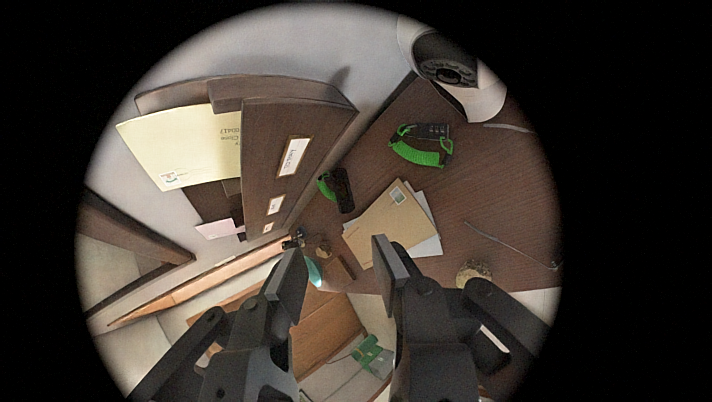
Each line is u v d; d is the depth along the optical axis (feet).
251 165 0.451
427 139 0.515
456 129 0.391
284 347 0.169
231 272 5.132
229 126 0.344
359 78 0.403
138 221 0.466
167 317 3.891
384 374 5.379
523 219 0.299
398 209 0.795
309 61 0.285
